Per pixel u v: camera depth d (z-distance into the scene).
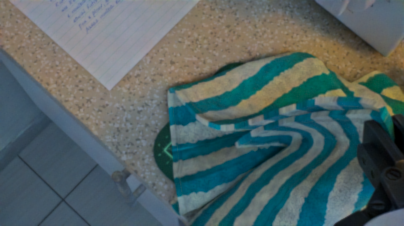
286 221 0.420
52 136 1.462
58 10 0.574
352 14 0.538
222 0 0.583
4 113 1.264
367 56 0.570
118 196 1.424
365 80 0.553
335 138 0.416
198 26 0.574
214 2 0.582
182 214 0.503
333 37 0.574
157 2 0.579
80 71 0.556
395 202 0.302
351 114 0.364
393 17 0.497
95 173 1.439
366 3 0.471
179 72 0.559
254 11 0.580
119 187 0.633
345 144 0.406
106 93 0.551
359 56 0.569
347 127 0.383
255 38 0.572
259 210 0.446
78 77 0.555
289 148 0.483
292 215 0.416
